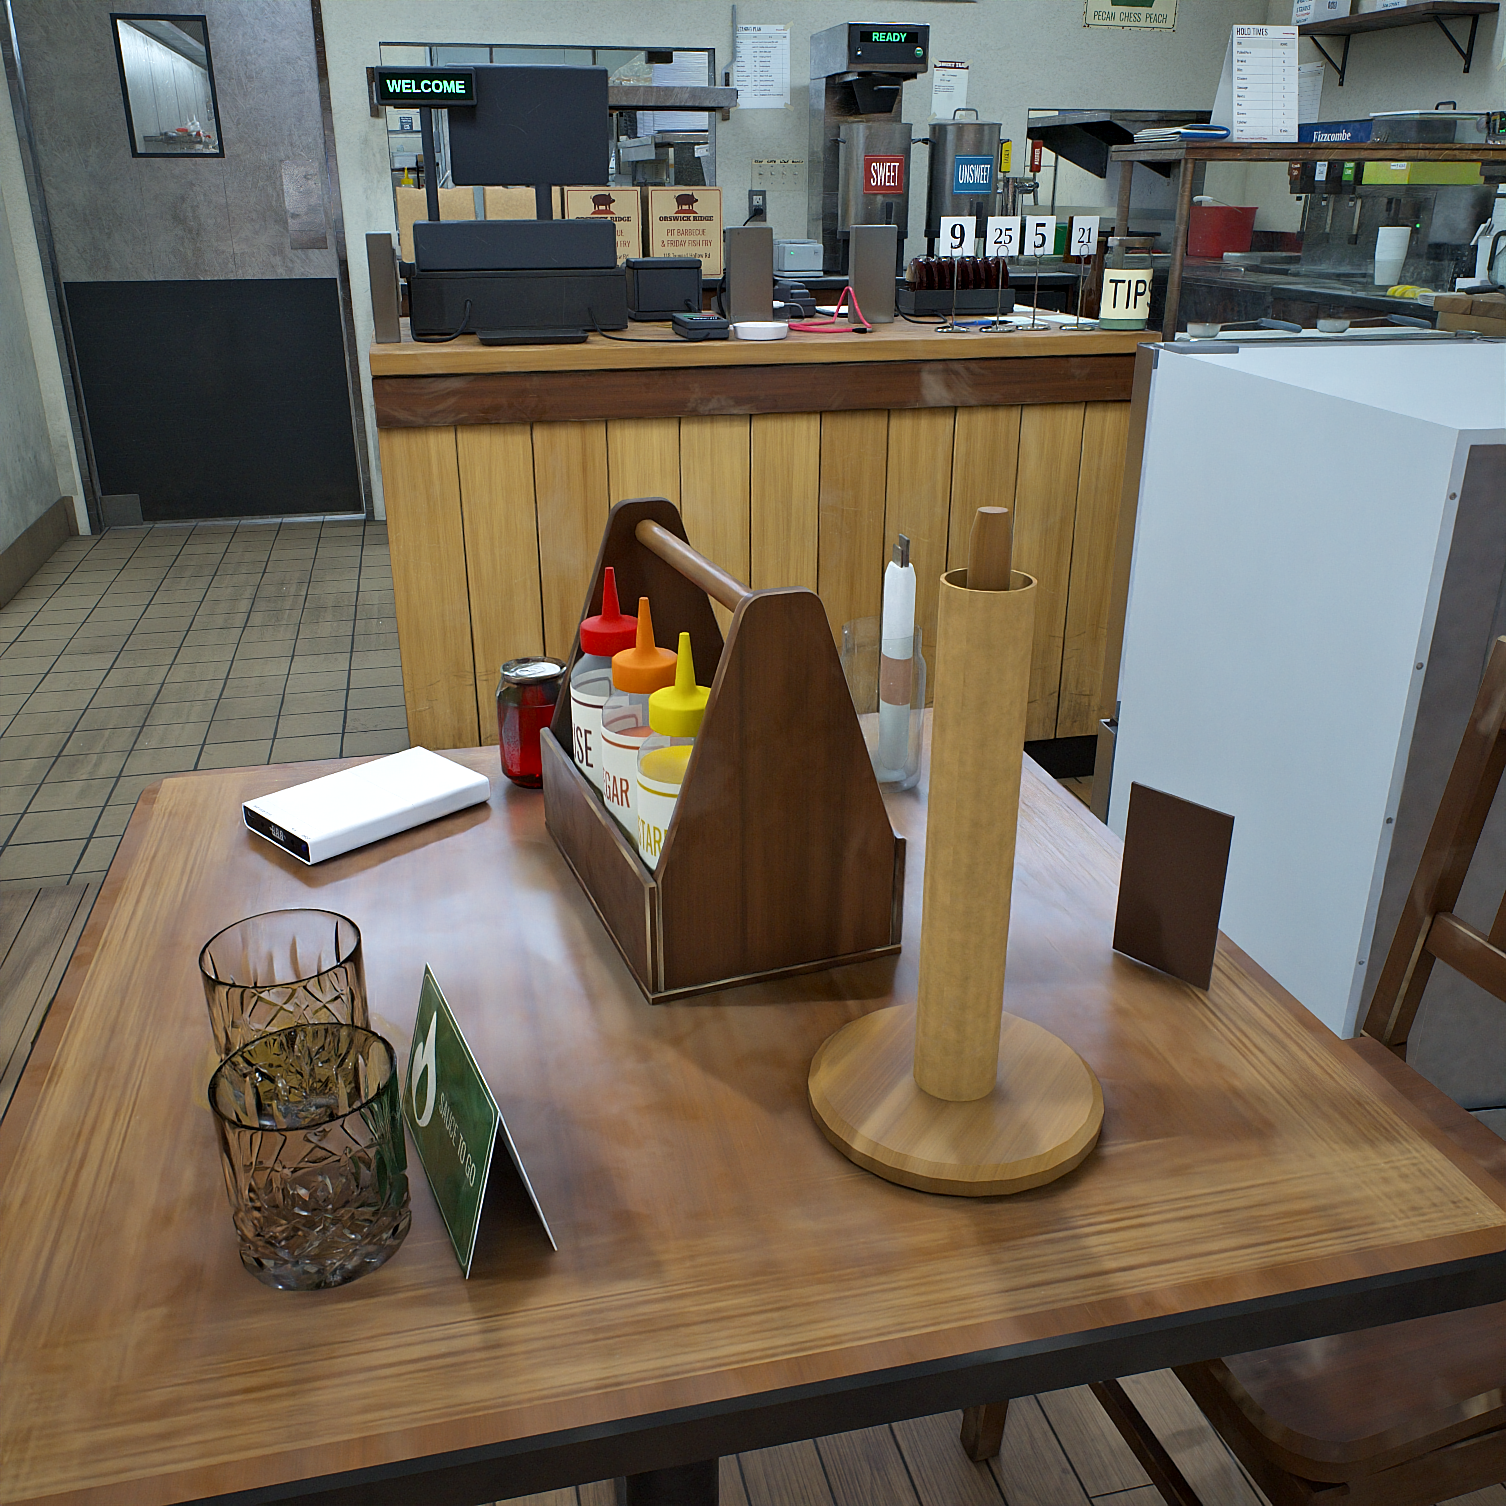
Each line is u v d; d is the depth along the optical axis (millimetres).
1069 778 3043
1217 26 5424
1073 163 6775
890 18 5142
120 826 2823
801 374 2551
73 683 3634
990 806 664
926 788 1151
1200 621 1746
